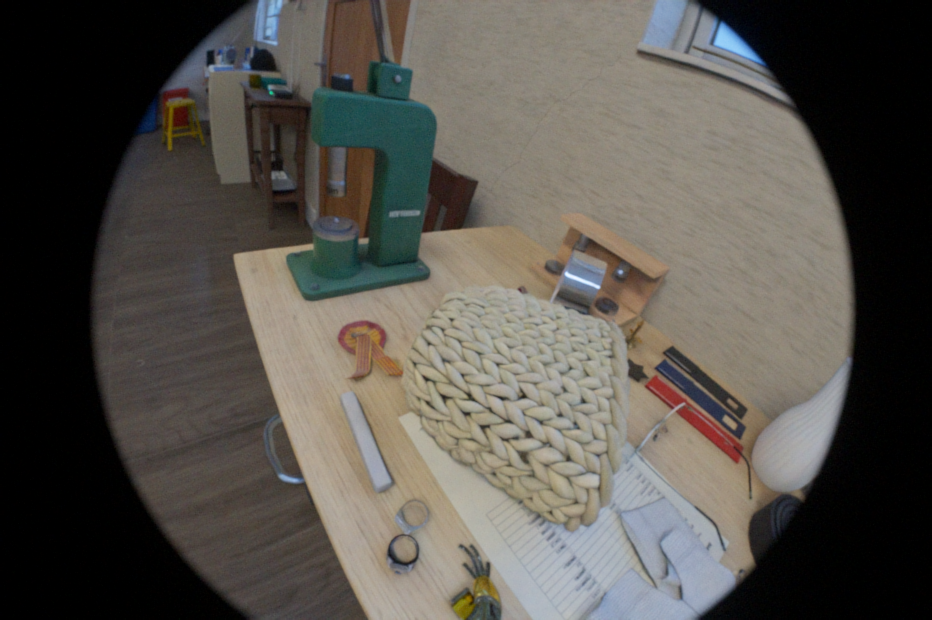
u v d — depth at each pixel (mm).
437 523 255
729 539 289
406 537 238
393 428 313
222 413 1088
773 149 388
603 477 219
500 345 274
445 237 659
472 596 217
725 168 445
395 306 455
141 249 1620
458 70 826
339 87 324
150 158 2576
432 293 499
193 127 3034
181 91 3318
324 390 326
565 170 660
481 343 271
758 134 398
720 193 459
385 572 219
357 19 1210
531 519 274
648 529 276
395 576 218
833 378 297
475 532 256
